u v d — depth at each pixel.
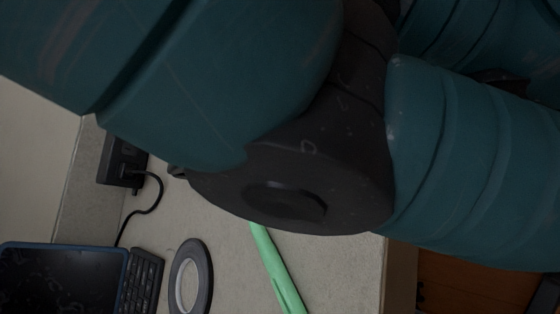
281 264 0.242
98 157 0.606
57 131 0.585
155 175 0.472
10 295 0.462
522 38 0.055
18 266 0.471
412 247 0.205
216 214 0.346
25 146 0.554
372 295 0.188
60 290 0.484
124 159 0.541
